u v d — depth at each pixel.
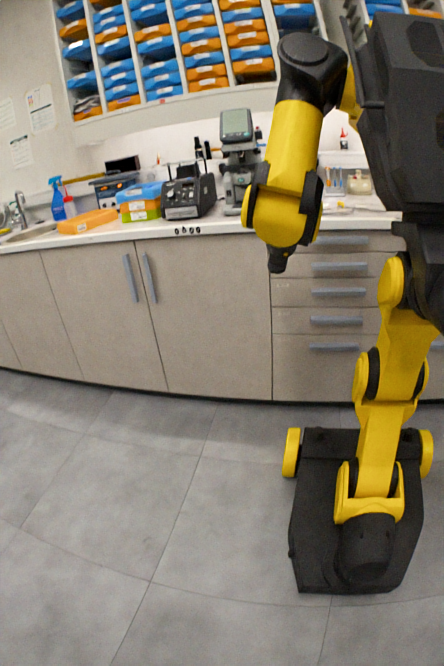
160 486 1.217
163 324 1.420
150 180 1.651
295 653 0.496
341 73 0.438
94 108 1.381
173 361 1.501
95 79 1.325
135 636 0.634
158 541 0.982
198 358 1.446
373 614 0.530
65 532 1.037
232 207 1.209
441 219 0.424
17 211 1.960
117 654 0.568
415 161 0.352
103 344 1.597
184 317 1.369
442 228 0.390
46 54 1.536
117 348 1.577
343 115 1.274
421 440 0.906
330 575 0.607
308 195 0.470
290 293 1.171
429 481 0.895
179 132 1.573
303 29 1.114
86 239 1.322
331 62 0.411
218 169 1.540
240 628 0.626
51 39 1.480
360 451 0.791
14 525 1.060
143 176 1.678
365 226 0.953
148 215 1.368
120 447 1.444
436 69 0.273
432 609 0.439
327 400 1.333
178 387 1.570
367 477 0.731
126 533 1.026
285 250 0.832
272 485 1.125
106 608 0.736
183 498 1.148
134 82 1.336
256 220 0.527
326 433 1.062
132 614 0.714
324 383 1.298
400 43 0.283
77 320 1.580
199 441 1.412
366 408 0.768
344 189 1.428
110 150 1.731
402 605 0.511
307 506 0.857
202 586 0.794
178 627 0.659
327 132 1.341
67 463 1.379
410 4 0.831
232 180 1.224
